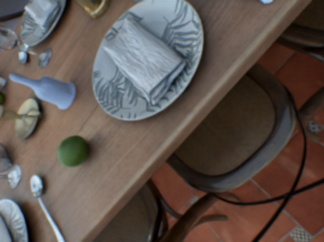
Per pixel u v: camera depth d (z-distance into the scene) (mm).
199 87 361
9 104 739
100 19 559
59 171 512
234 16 355
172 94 364
